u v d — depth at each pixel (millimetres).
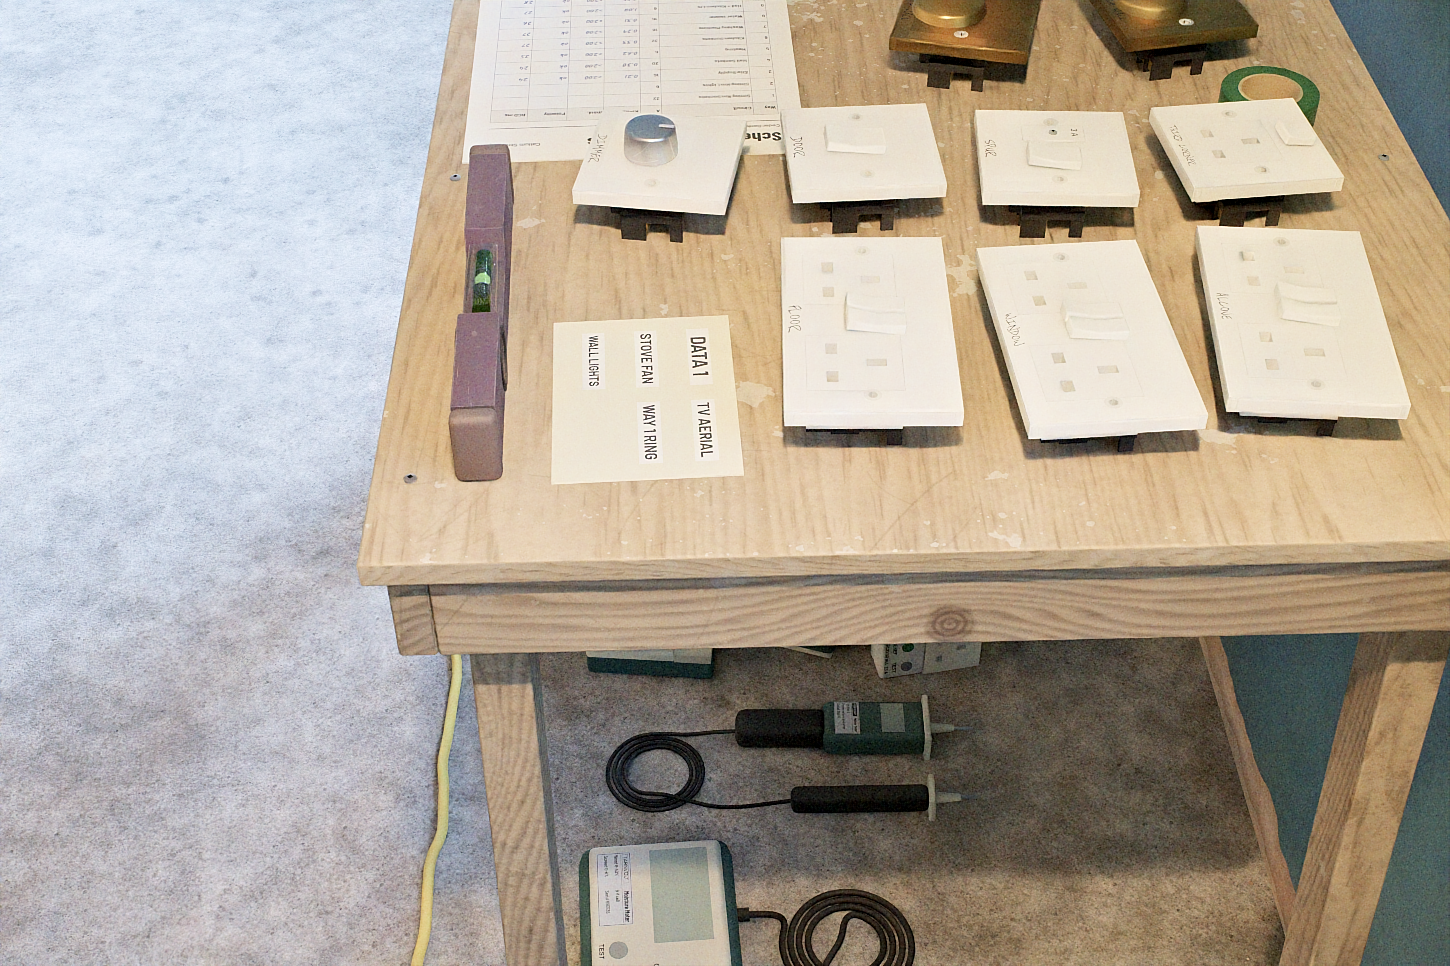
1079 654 1917
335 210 2533
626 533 900
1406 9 1333
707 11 1280
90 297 2392
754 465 935
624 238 1082
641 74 1218
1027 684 1888
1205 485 921
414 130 2682
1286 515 904
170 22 2926
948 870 1721
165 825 1769
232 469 2143
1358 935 1137
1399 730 1038
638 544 894
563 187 1123
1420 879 1345
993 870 1720
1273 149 1074
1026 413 904
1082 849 1736
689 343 1007
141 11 2953
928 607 928
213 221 2516
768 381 985
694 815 1771
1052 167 1062
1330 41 1243
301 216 2523
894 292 976
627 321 1022
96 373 2277
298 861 1736
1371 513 905
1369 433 948
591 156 1076
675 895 1602
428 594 916
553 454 941
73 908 1700
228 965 1654
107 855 1744
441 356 1003
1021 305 966
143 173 2606
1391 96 1365
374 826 1765
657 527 903
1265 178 1052
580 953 1659
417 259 1070
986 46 1165
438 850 1735
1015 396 973
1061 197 1045
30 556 2041
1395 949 1397
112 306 2377
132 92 2769
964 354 1000
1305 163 1063
